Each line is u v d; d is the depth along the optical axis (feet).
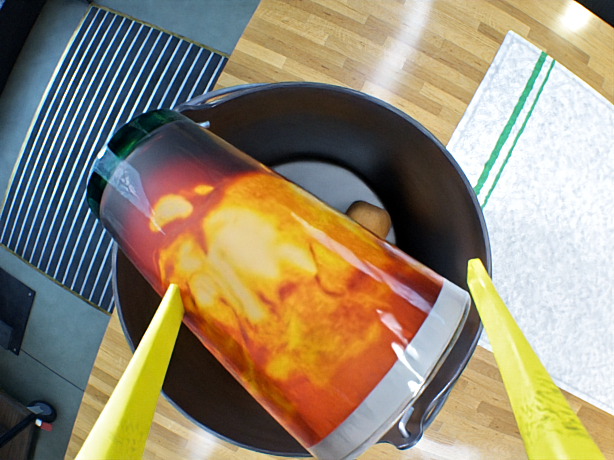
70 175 4.768
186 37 4.634
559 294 1.942
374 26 1.902
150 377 0.409
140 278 1.382
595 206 1.910
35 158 4.763
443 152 1.180
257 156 1.770
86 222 4.792
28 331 4.904
